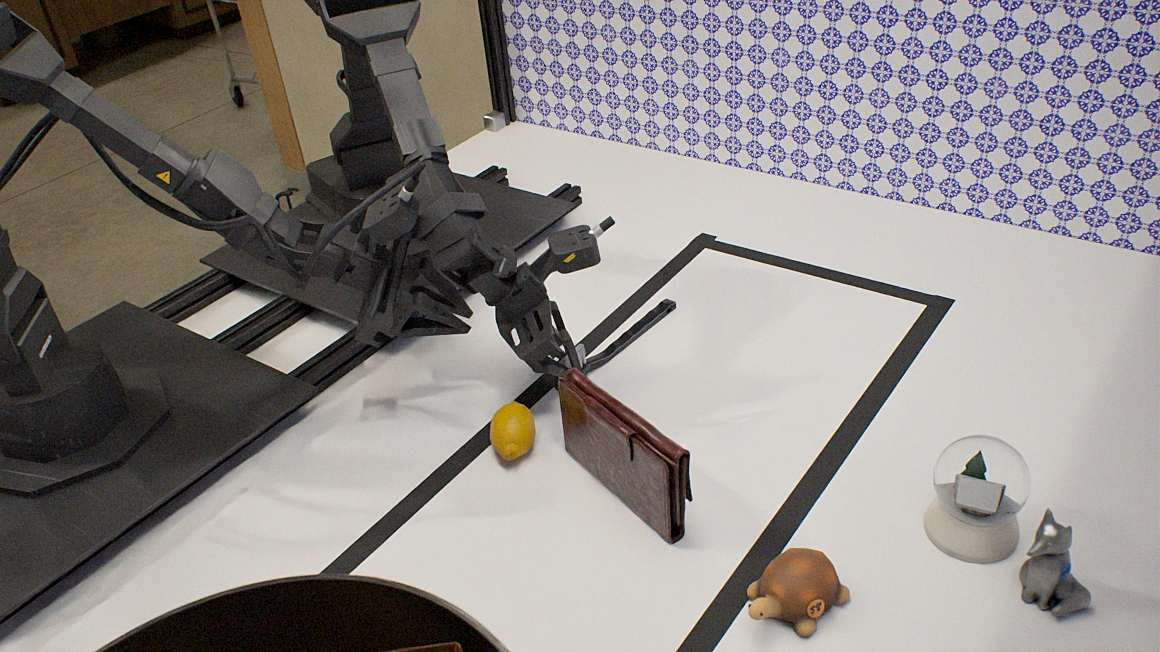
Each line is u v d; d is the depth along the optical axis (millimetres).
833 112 1387
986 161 1293
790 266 1274
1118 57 1137
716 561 871
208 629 596
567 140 1671
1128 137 1175
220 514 972
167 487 958
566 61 1624
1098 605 799
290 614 605
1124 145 1182
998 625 791
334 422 1080
